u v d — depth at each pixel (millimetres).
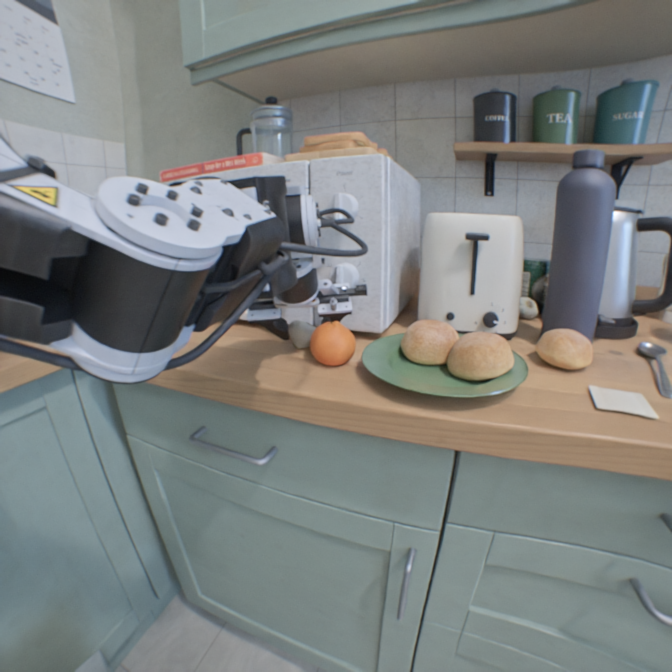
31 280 129
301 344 482
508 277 466
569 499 324
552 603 378
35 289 127
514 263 462
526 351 461
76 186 987
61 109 903
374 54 610
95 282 119
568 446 272
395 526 423
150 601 744
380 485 411
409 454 383
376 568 474
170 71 976
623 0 428
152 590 750
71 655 575
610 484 302
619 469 259
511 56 579
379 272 479
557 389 348
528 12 411
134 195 119
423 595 447
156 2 919
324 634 595
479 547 385
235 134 961
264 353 476
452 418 309
